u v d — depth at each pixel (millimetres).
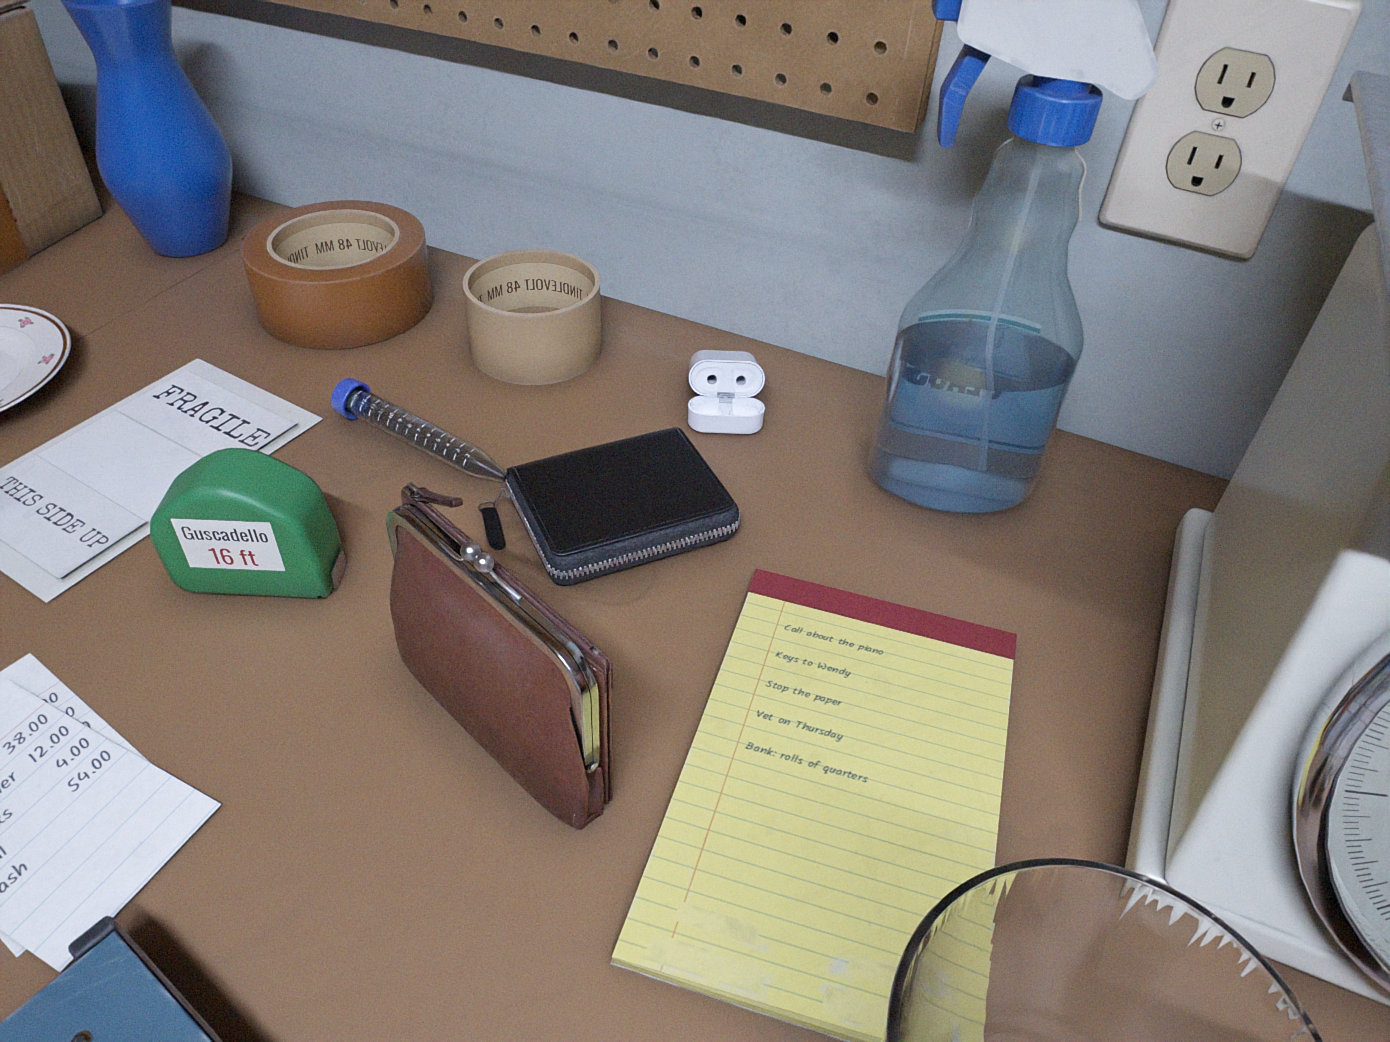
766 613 464
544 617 340
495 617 351
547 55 569
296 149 730
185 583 453
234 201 765
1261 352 519
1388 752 291
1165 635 443
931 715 424
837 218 579
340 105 687
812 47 502
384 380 596
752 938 347
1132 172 488
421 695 425
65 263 684
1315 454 337
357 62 658
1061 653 461
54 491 507
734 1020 332
